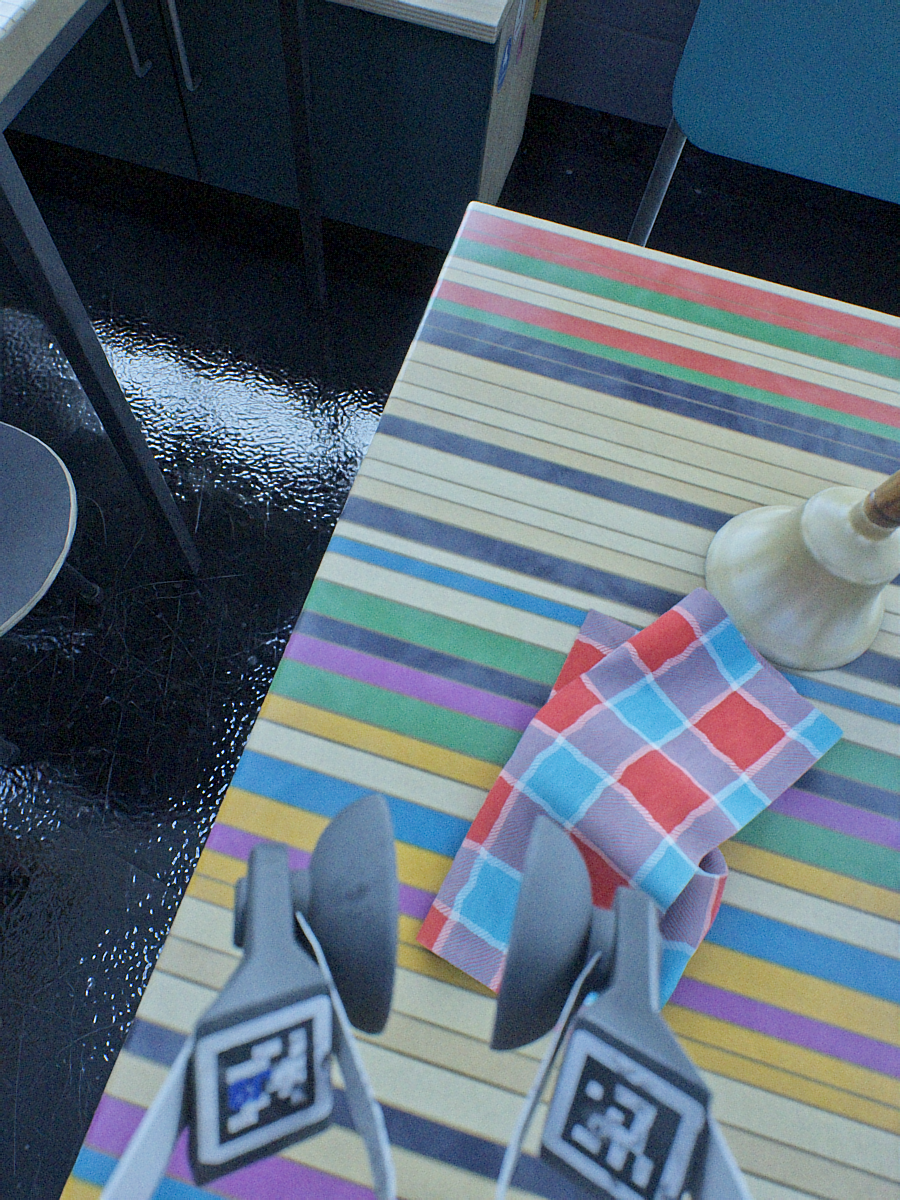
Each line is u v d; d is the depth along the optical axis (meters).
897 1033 0.285
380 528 0.356
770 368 0.410
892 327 0.428
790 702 0.324
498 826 0.298
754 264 1.478
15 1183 0.840
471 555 0.353
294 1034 0.105
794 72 0.593
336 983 0.124
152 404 1.257
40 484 0.680
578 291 0.423
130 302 1.339
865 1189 0.265
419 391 0.389
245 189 1.364
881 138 0.611
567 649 0.338
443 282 0.419
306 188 1.137
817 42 0.574
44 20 0.507
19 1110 0.866
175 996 0.275
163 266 1.377
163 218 1.423
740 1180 0.092
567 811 0.288
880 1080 0.279
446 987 0.281
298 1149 0.259
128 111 1.293
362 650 0.331
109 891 0.962
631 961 0.118
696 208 1.530
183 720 1.054
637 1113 0.103
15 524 0.664
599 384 0.398
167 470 1.210
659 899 0.267
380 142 1.206
